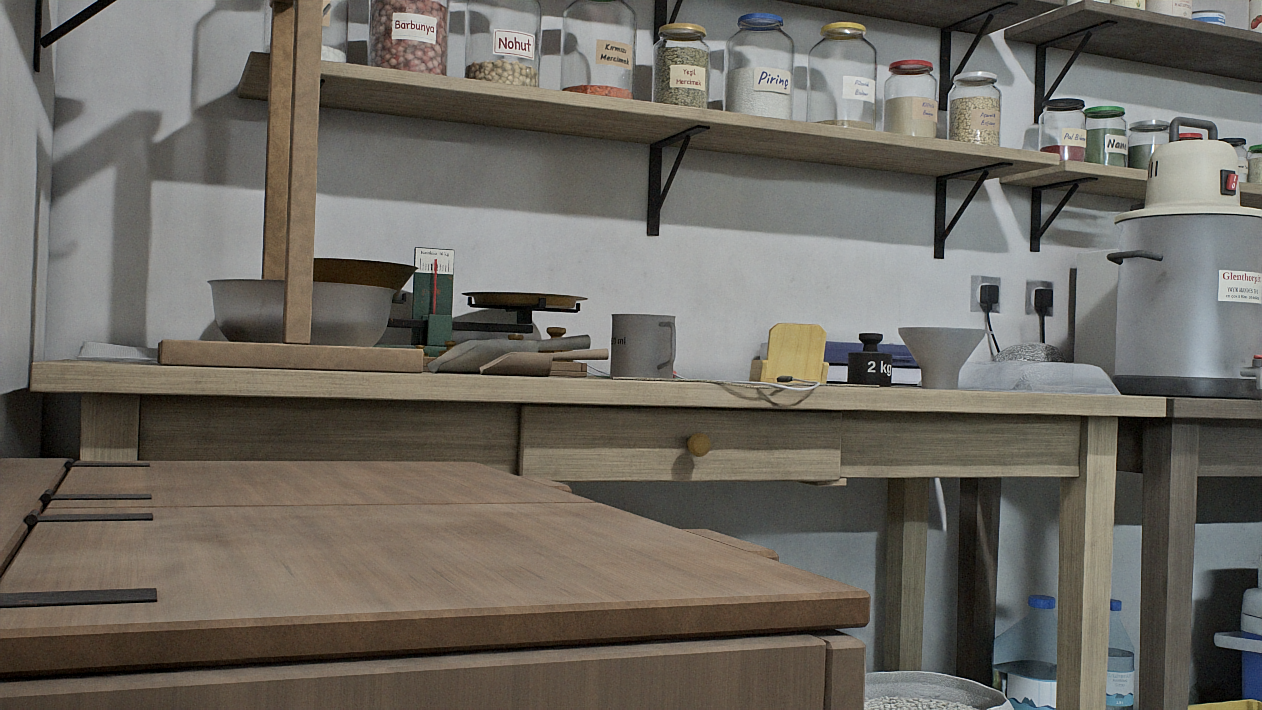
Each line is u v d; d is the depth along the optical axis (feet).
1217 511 9.147
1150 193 6.766
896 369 7.411
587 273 7.191
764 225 7.648
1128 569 8.811
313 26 4.629
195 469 3.831
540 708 1.787
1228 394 6.378
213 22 6.379
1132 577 8.826
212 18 6.377
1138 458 6.626
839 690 1.985
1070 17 7.808
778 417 5.439
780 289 7.694
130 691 1.572
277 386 4.457
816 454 5.515
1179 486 6.381
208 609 1.729
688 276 7.446
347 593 1.883
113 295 6.197
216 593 1.847
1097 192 8.570
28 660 1.567
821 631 2.068
